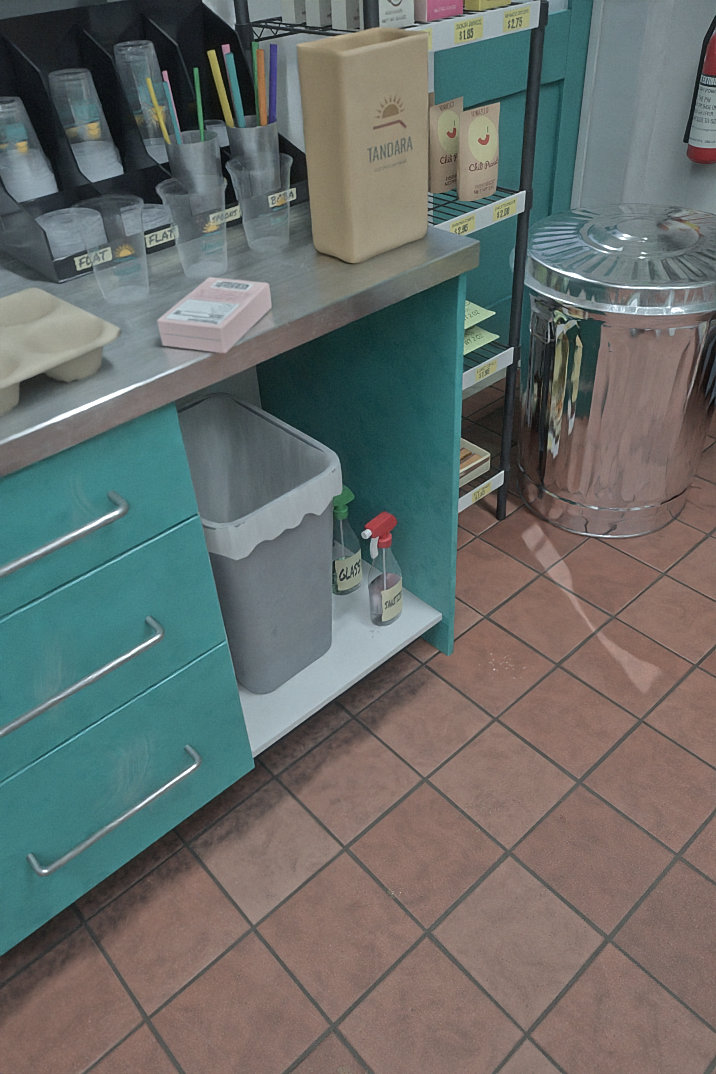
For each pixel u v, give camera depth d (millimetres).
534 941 1325
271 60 1294
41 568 984
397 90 1087
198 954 1340
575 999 1255
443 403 1423
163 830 1385
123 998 1294
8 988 1313
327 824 1508
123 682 1163
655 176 2578
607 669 1754
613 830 1467
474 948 1323
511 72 2225
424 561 1700
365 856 1457
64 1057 1233
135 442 993
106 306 1115
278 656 1555
